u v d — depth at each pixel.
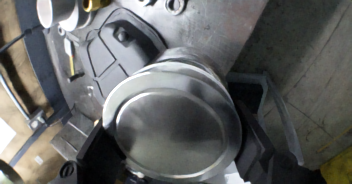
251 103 0.960
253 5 0.150
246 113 0.063
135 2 0.207
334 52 0.557
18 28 0.226
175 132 0.058
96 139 0.060
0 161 0.188
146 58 0.228
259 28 0.790
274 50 0.839
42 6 0.152
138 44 0.218
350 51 0.447
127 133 0.064
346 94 0.645
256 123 0.055
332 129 0.924
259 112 1.052
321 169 1.249
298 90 0.929
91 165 0.053
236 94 0.963
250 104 0.969
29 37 0.289
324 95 0.806
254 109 0.982
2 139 0.264
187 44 0.234
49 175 0.634
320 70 0.717
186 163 0.066
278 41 0.782
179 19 0.207
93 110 0.562
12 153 0.323
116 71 0.264
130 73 0.259
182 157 0.065
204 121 0.053
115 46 0.223
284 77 0.929
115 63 0.255
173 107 0.052
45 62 0.424
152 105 0.054
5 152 0.280
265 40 0.826
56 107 0.594
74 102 0.607
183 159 0.065
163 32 0.233
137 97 0.053
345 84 0.612
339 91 0.685
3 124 0.269
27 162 0.428
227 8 0.169
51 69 0.474
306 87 0.872
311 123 1.041
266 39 0.818
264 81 0.900
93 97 0.484
